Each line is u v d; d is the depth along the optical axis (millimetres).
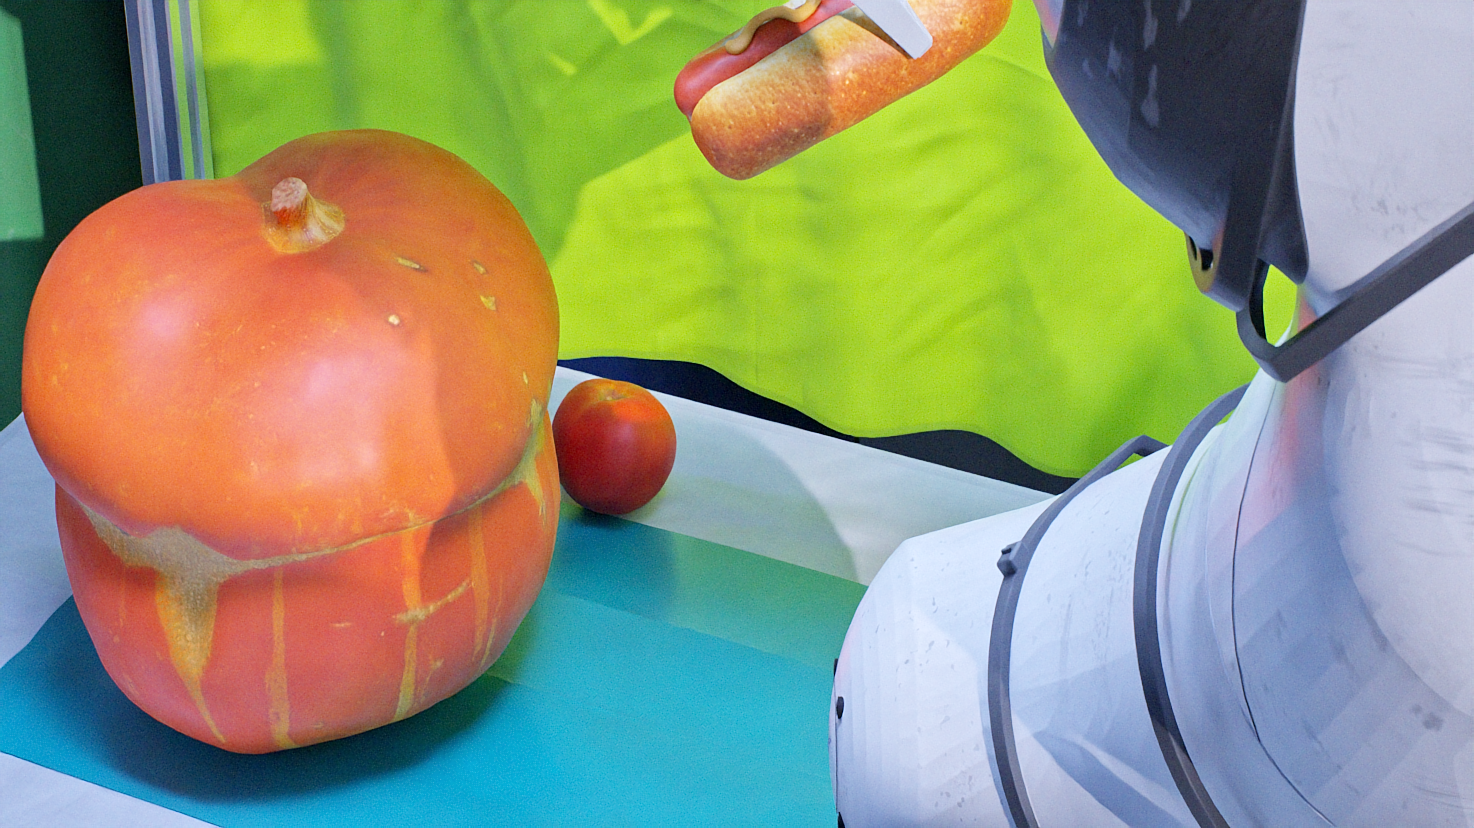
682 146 1618
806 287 1600
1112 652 723
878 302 1579
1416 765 570
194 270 1325
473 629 1354
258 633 1312
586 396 1533
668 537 1537
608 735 1406
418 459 1293
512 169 1647
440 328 1312
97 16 2344
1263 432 591
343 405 1282
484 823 1357
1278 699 602
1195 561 650
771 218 1598
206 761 1397
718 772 1384
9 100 2265
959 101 1535
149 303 1314
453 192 1388
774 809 1362
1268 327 1499
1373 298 528
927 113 1537
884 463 1591
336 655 1320
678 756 1393
